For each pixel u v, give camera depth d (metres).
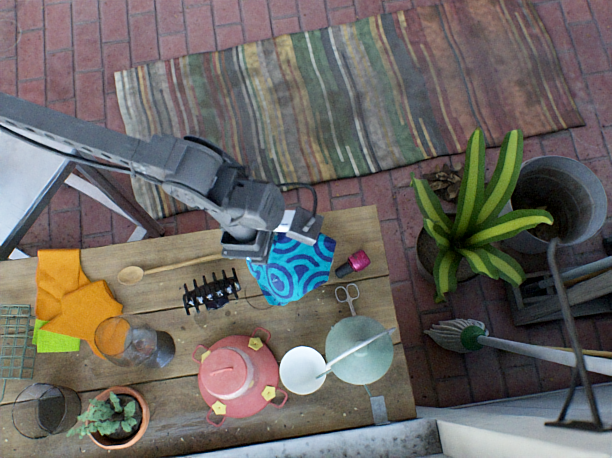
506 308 1.855
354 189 1.984
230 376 0.870
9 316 1.085
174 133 2.059
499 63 2.093
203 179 0.739
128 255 1.113
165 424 1.025
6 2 2.243
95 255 1.115
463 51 2.111
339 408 1.023
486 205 1.549
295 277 0.959
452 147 2.005
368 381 0.767
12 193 1.232
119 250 1.116
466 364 1.812
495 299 1.865
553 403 1.330
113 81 2.131
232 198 0.775
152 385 1.044
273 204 0.776
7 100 0.757
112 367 1.055
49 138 0.773
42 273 1.103
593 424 0.548
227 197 0.767
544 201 1.938
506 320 1.845
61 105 2.111
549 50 2.096
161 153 0.735
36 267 1.112
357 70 2.104
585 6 2.154
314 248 0.973
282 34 2.163
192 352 1.058
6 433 1.029
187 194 0.737
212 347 1.039
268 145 2.034
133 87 2.112
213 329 1.068
